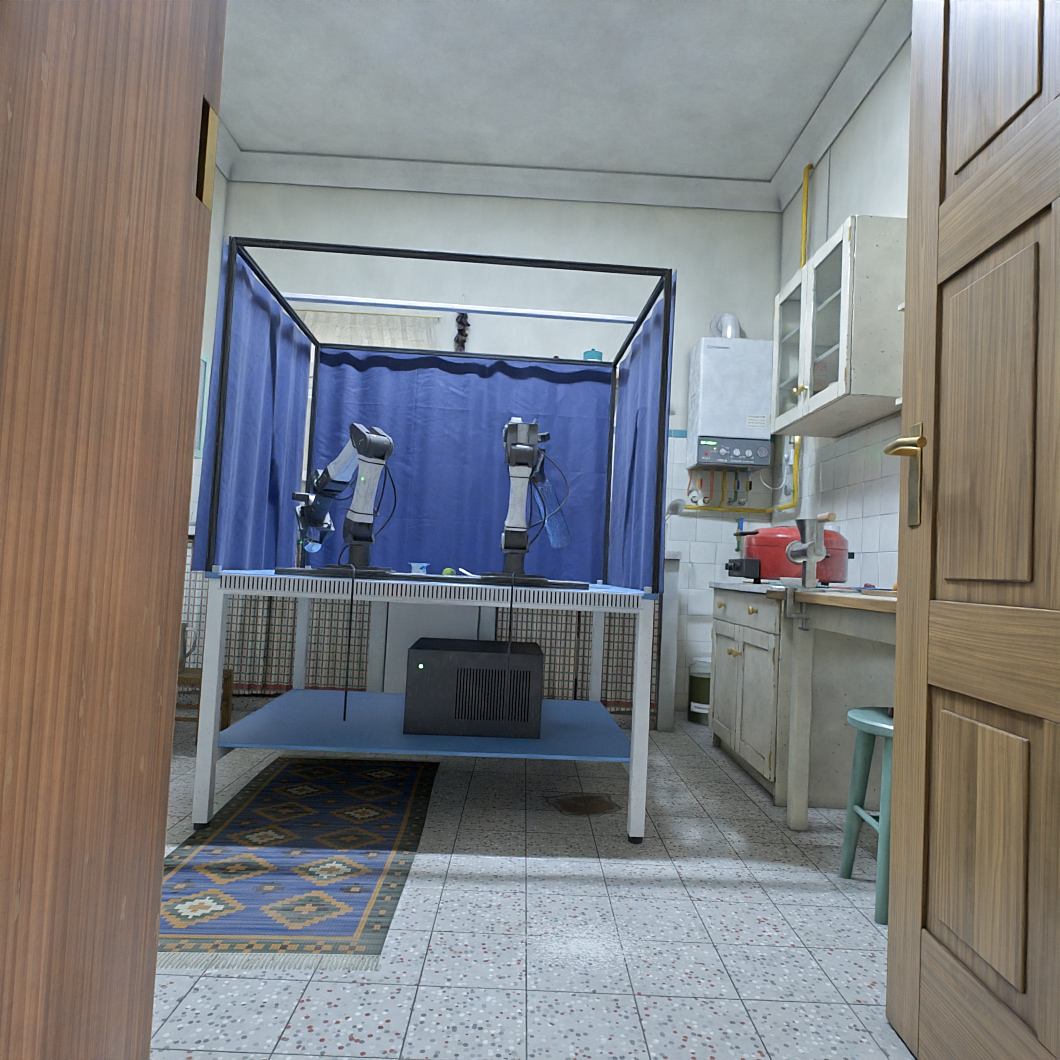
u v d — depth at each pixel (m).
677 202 4.293
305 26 3.172
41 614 0.261
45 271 0.254
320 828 2.072
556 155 4.064
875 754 2.515
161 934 1.459
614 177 4.218
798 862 2.011
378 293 4.256
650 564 2.335
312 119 3.845
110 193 0.290
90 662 0.293
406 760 2.826
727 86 3.422
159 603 0.346
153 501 0.335
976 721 1.080
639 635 2.115
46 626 0.264
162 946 1.415
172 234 0.340
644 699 2.107
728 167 4.097
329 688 3.602
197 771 2.029
